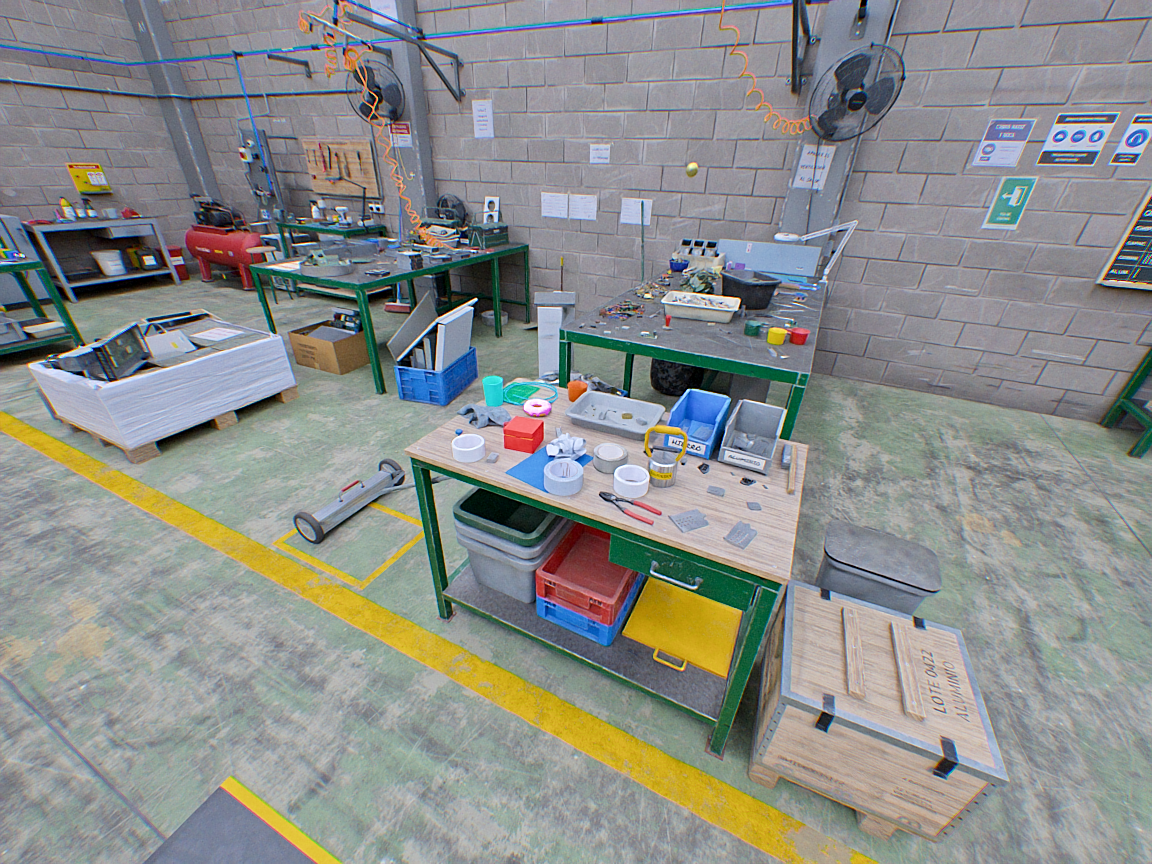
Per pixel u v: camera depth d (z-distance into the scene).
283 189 6.330
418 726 1.562
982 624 1.974
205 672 1.706
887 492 2.767
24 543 2.236
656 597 1.831
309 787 1.404
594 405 1.810
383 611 1.953
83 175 5.893
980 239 3.438
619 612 1.628
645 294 3.028
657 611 1.774
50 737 1.505
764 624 1.178
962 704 1.204
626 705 1.640
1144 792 1.449
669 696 1.495
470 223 5.276
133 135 6.216
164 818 1.330
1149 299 3.191
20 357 4.200
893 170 3.480
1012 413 3.726
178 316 3.962
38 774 1.416
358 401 3.618
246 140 5.645
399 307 5.655
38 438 3.042
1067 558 2.327
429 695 1.653
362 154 5.469
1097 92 2.896
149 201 6.527
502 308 5.601
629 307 2.764
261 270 3.698
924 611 2.024
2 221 5.120
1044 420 3.632
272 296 6.206
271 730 1.540
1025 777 1.476
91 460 2.843
